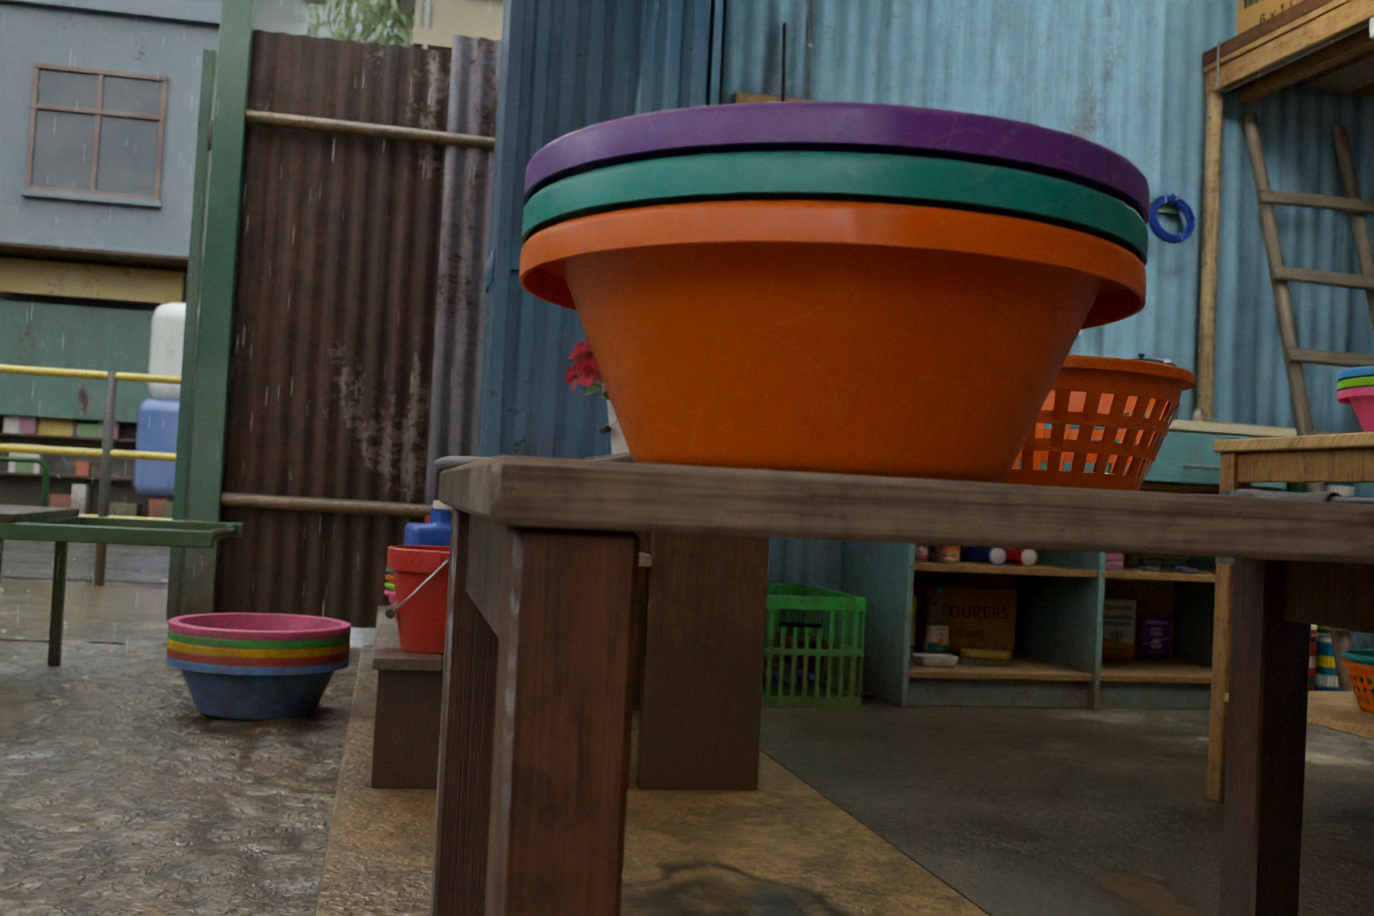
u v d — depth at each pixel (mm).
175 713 3056
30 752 2545
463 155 4637
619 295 581
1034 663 4034
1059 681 3812
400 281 4608
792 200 510
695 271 548
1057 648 4025
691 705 2500
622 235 538
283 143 4548
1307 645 1050
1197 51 4536
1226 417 4528
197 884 1813
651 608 2487
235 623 3308
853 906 1816
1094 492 503
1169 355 4486
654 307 567
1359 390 2505
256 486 4494
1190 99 4531
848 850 2113
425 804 2274
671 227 524
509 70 3641
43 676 3494
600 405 3687
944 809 2438
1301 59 4245
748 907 1785
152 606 5520
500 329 3622
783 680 3670
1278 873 1041
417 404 4615
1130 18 4485
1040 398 606
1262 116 4584
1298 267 4608
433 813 2214
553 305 3664
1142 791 2684
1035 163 521
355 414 4573
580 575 469
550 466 457
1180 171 4507
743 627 2524
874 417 553
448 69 4671
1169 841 2272
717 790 2504
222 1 4428
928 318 540
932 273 533
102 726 2886
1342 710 2418
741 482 472
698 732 2502
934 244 506
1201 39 4536
